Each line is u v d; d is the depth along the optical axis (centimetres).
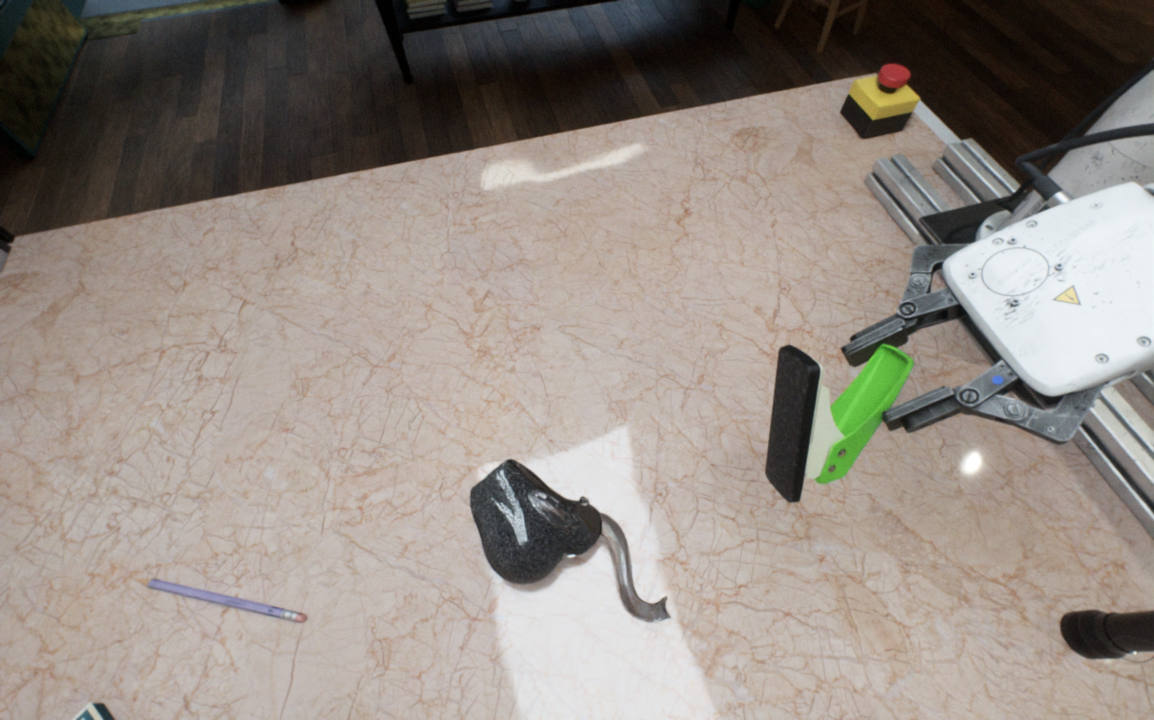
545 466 52.1
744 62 223.5
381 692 42.4
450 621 45.1
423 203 70.9
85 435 53.7
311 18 241.0
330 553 47.9
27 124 190.5
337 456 52.6
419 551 48.0
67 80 216.1
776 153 76.2
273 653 43.8
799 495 33.7
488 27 237.3
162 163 190.3
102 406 55.4
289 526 49.1
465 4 206.5
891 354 33.7
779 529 49.0
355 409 55.3
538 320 61.1
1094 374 26.8
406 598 46.0
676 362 58.2
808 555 47.9
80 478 51.4
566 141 77.5
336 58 224.5
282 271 64.8
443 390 56.4
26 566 47.3
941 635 44.6
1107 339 26.7
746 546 48.3
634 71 220.0
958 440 53.6
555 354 58.7
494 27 237.3
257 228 68.5
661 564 47.4
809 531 49.0
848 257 66.1
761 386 56.7
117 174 187.3
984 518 49.6
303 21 239.6
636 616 45.3
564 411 55.2
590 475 51.7
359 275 64.5
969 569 47.3
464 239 67.5
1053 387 27.6
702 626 44.9
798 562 47.6
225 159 191.5
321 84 215.0
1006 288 29.7
